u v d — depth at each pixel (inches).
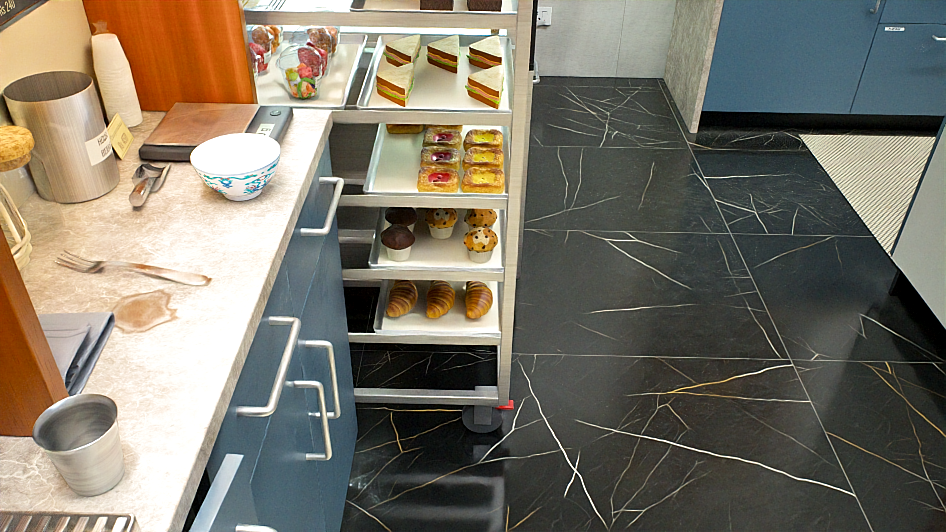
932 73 125.14
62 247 38.64
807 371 83.92
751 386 81.91
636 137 130.20
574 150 125.99
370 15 52.07
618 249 102.69
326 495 55.81
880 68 124.79
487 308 70.93
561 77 151.44
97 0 47.59
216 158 43.55
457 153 65.69
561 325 89.70
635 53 148.80
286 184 44.11
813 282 97.23
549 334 88.36
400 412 78.17
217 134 46.58
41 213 41.22
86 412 26.79
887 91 127.03
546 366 84.00
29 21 42.16
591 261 100.34
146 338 33.13
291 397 44.26
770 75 125.77
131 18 48.20
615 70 150.84
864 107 128.71
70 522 25.07
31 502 26.22
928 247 87.33
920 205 89.06
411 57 63.34
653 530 67.22
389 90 58.99
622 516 68.35
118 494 26.53
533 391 80.86
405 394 71.76
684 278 97.56
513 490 70.49
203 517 27.54
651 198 113.72
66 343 30.70
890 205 112.51
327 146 53.46
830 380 82.82
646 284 96.42
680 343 87.39
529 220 108.30
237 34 48.67
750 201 113.39
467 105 58.93
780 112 129.47
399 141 69.61
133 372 31.42
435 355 85.20
